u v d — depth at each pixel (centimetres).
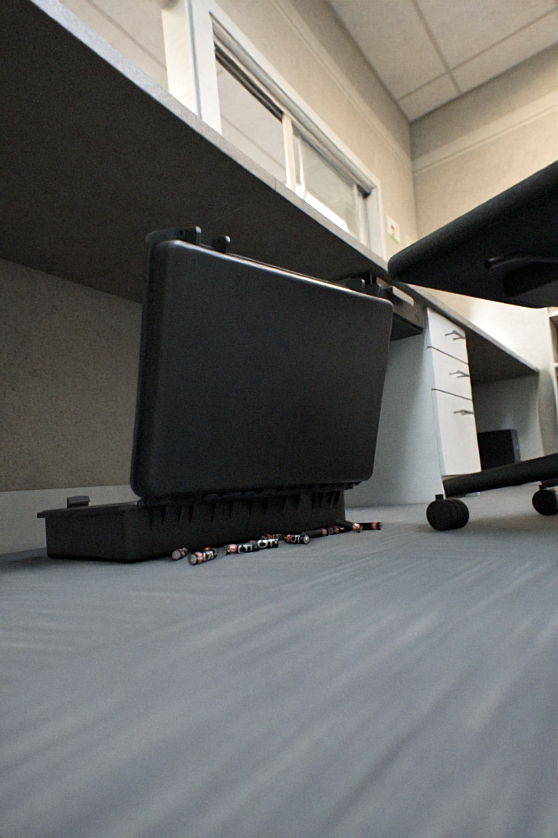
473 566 52.2
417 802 15.4
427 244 83.3
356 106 342.2
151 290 73.8
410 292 183.7
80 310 155.8
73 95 88.1
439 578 47.1
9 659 34.2
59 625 42.2
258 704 22.7
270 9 268.3
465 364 229.8
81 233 128.6
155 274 73.4
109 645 34.5
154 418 73.6
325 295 90.0
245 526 92.8
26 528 133.7
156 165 105.3
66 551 95.8
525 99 377.6
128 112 91.9
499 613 34.3
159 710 23.2
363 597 41.4
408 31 344.4
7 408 135.2
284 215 126.2
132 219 123.6
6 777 19.4
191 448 76.9
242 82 256.8
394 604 38.3
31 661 33.1
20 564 97.0
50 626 42.2
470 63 374.3
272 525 96.8
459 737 18.8
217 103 223.5
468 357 291.8
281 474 89.2
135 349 170.0
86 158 102.6
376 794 15.9
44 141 97.9
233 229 130.7
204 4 223.1
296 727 20.3
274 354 84.6
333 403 95.1
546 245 79.5
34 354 142.7
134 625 39.1
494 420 373.0
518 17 346.4
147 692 25.4
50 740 21.7
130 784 17.7
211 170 107.8
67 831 15.8
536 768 16.9
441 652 27.4
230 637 33.2
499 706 21.0
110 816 16.2
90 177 108.1
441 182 405.7
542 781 16.2
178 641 33.5
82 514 88.6
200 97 213.2
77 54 81.1
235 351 79.6
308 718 20.9
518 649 27.4
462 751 17.9
